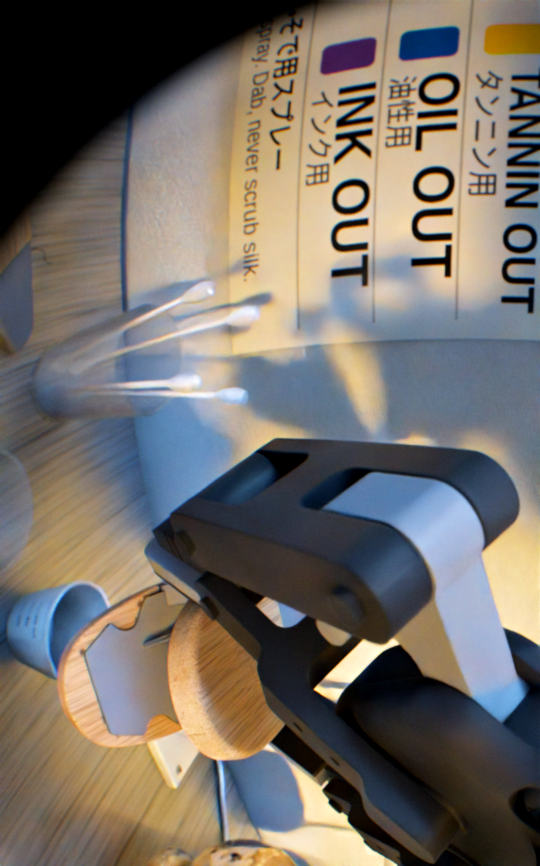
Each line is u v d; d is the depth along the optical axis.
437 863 0.115
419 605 0.066
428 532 0.065
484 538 0.073
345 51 0.206
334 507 0.070
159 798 0.408
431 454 0.076
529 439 0.352
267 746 0.428
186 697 0.109
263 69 0.207
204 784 0.482
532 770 0.078
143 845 0.380
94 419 0.295
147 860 0.383
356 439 0.358
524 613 0.421
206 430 0.356
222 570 0.087
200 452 0.365
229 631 0.109
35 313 0.211
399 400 0.343
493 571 0.404
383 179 0.262
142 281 0.291
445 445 0.358
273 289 0.300
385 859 0.530
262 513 0.075
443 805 0.096
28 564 0.256
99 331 0.275
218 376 0.334
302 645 0.101
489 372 0.331
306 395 0.342
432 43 0.207
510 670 0.087
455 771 0.084
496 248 0.286
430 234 0.282
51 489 0.267
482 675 0.081
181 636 0.112
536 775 0.078
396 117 0.238
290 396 0.342
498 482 0.072
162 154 0.237
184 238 0.277
